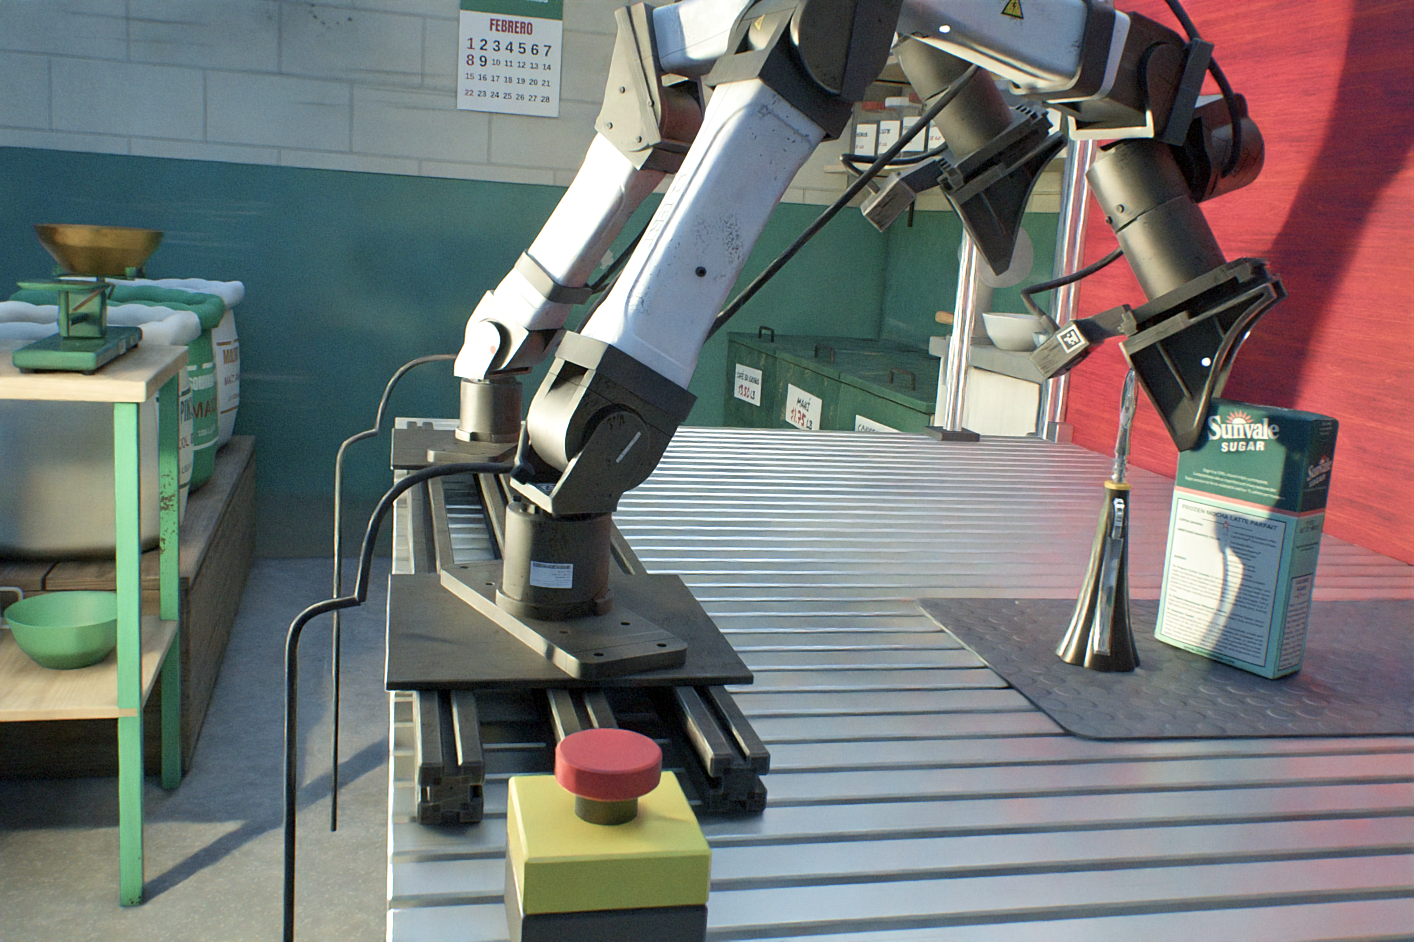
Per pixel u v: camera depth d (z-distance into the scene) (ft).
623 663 2.216
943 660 2.787
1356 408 4.243
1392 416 4.089
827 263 13.424
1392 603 3.487
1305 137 4.511
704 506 4.151
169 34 11.519
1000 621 3.077
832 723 2.387
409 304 12.470
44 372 5.935
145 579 7.539
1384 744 2.468
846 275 13.500
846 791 2.100
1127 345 2.840
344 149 12.060
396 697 2.386
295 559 12.592
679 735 2.188
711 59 3.673
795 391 11.047
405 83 12.081
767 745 2.266
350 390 12.487
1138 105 2.754
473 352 4.102
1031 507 4.500
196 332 8.202
